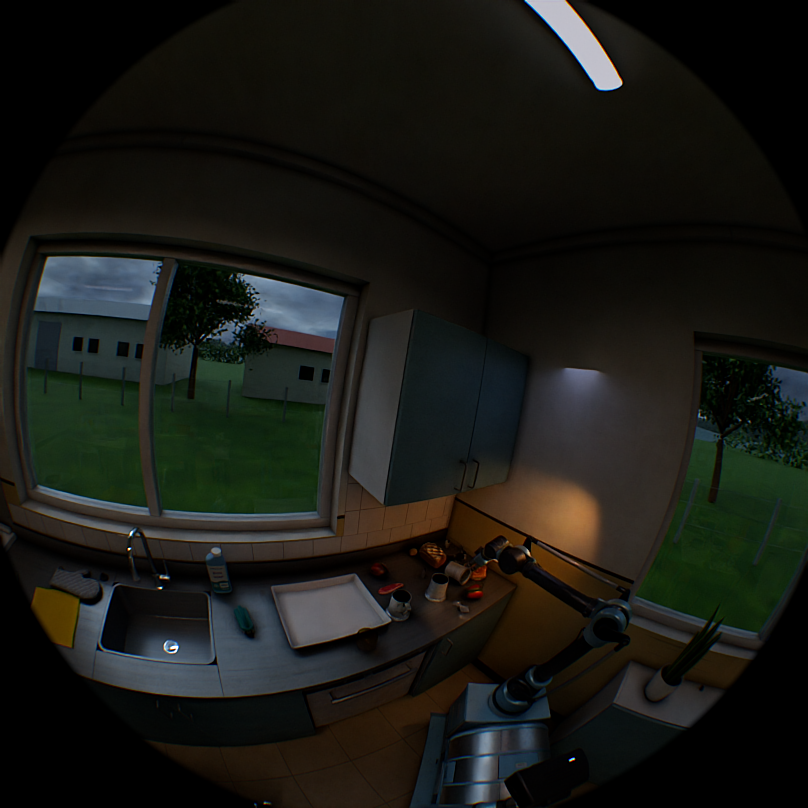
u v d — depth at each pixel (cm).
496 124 50.1
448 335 91.5
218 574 68.7
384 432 90.4
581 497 95.8
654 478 69.4
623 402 85.6
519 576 111.9
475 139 59.6
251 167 65.2
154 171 39.3
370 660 59.9
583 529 91.3
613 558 75.4
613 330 90.2
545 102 34.3
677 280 61.5
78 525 34.7
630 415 82.4
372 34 18.8
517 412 126.0
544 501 111.0
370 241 104.1
